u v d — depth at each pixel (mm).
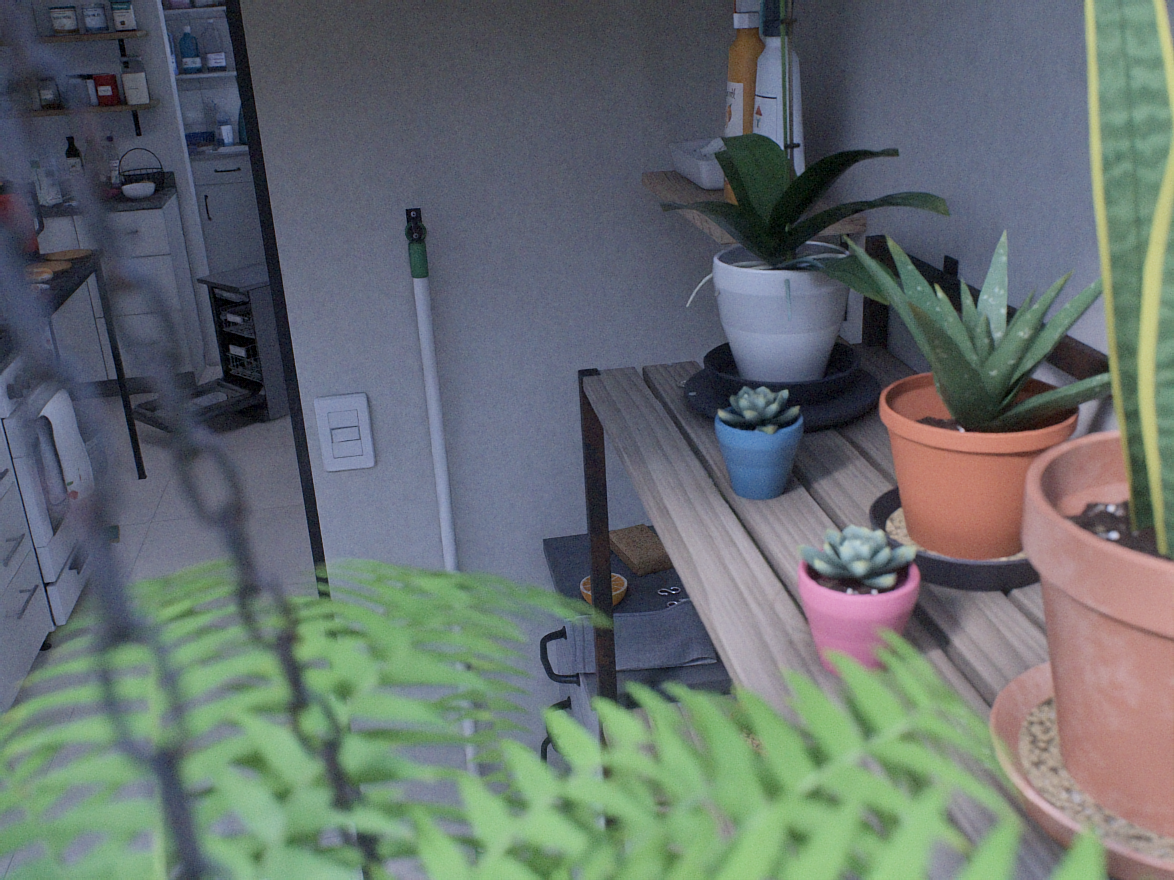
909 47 1170
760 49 1347
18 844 310
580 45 1672
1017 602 788
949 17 1081
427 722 294
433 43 1638
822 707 300
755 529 901
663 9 1673
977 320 795
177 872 157
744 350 1091
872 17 1250
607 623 419
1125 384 542
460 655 424
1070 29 894
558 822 276
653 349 1856
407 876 2143
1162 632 485
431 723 294
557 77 1682
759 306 1052
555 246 1770
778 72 1261
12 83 175
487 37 1647
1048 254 959
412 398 1818
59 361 149
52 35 5241
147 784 2793
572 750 296
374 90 1647
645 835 281
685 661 1517
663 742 300
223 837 319
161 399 207
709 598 802
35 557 3267
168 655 157
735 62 1359
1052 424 808
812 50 1435
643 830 283
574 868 2074
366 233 1716
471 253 1752
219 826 2638
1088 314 912
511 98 1682
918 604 782
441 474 1826
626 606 1669
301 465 1853
